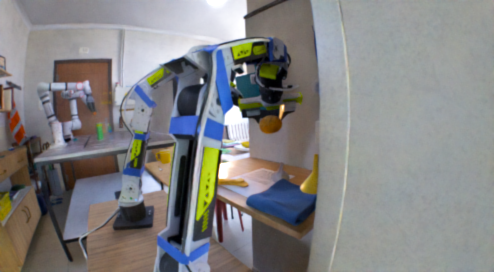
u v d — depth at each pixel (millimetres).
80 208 1479
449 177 153
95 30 2417
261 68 457
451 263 133
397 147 206
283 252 923
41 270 751
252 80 576
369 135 234
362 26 216
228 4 2544
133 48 2929
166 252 256
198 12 2721
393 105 205
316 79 706
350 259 259
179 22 3002
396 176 208
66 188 2294
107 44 2607
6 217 693
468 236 122
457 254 129
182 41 3544
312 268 309
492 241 90
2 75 958
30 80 1788
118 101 2797
